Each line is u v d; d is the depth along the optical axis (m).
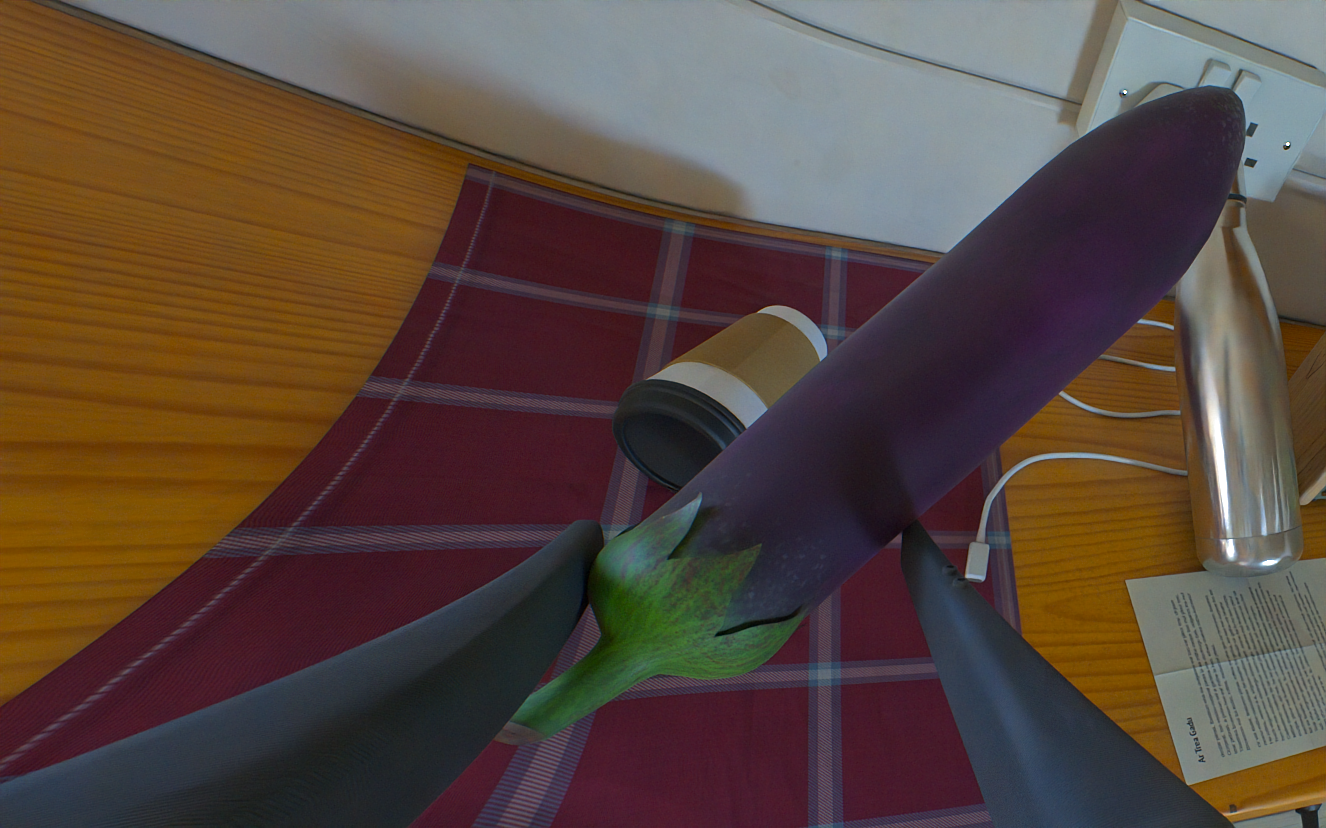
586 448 0.362
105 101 0.394
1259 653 0.471
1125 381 0.561
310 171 0.401
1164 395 0.571
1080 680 0.410
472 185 0.423
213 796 0.073
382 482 0.331
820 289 0.481
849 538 0.138
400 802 0.084
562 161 0.442
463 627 0.094
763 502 0.127
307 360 0.352
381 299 0.375
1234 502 0.441
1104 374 0.555
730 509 0.125
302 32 0.409
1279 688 0.463
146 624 0.299
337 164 0.407
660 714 0.313
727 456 0.132
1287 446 0.453
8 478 0.316
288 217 0.385
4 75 0.389
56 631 0.297
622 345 0.400
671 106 0.424
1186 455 0.463
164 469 0.323
